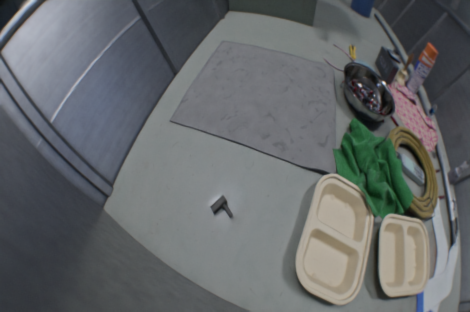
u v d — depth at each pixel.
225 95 0.545
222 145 0.464
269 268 0.328
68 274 0.067
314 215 0.336
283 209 0.382
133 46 0.452
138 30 0.455
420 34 0.627
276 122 0.487
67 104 0.287
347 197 0.362
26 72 0.157
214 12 0.794
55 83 0.244
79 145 0.332
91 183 0.359
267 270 0.326
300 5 0.727
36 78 0.189
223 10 0.859
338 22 0.855
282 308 0.289
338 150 0.433
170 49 0.593
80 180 0.335
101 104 0.385
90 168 0.351
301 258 0.301
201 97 0.546
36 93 0.196
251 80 0.573
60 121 0.273
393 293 0.227
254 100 0.529
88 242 0.140
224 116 0.505
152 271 0.226
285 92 0.542
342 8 1.017
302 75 0.581
